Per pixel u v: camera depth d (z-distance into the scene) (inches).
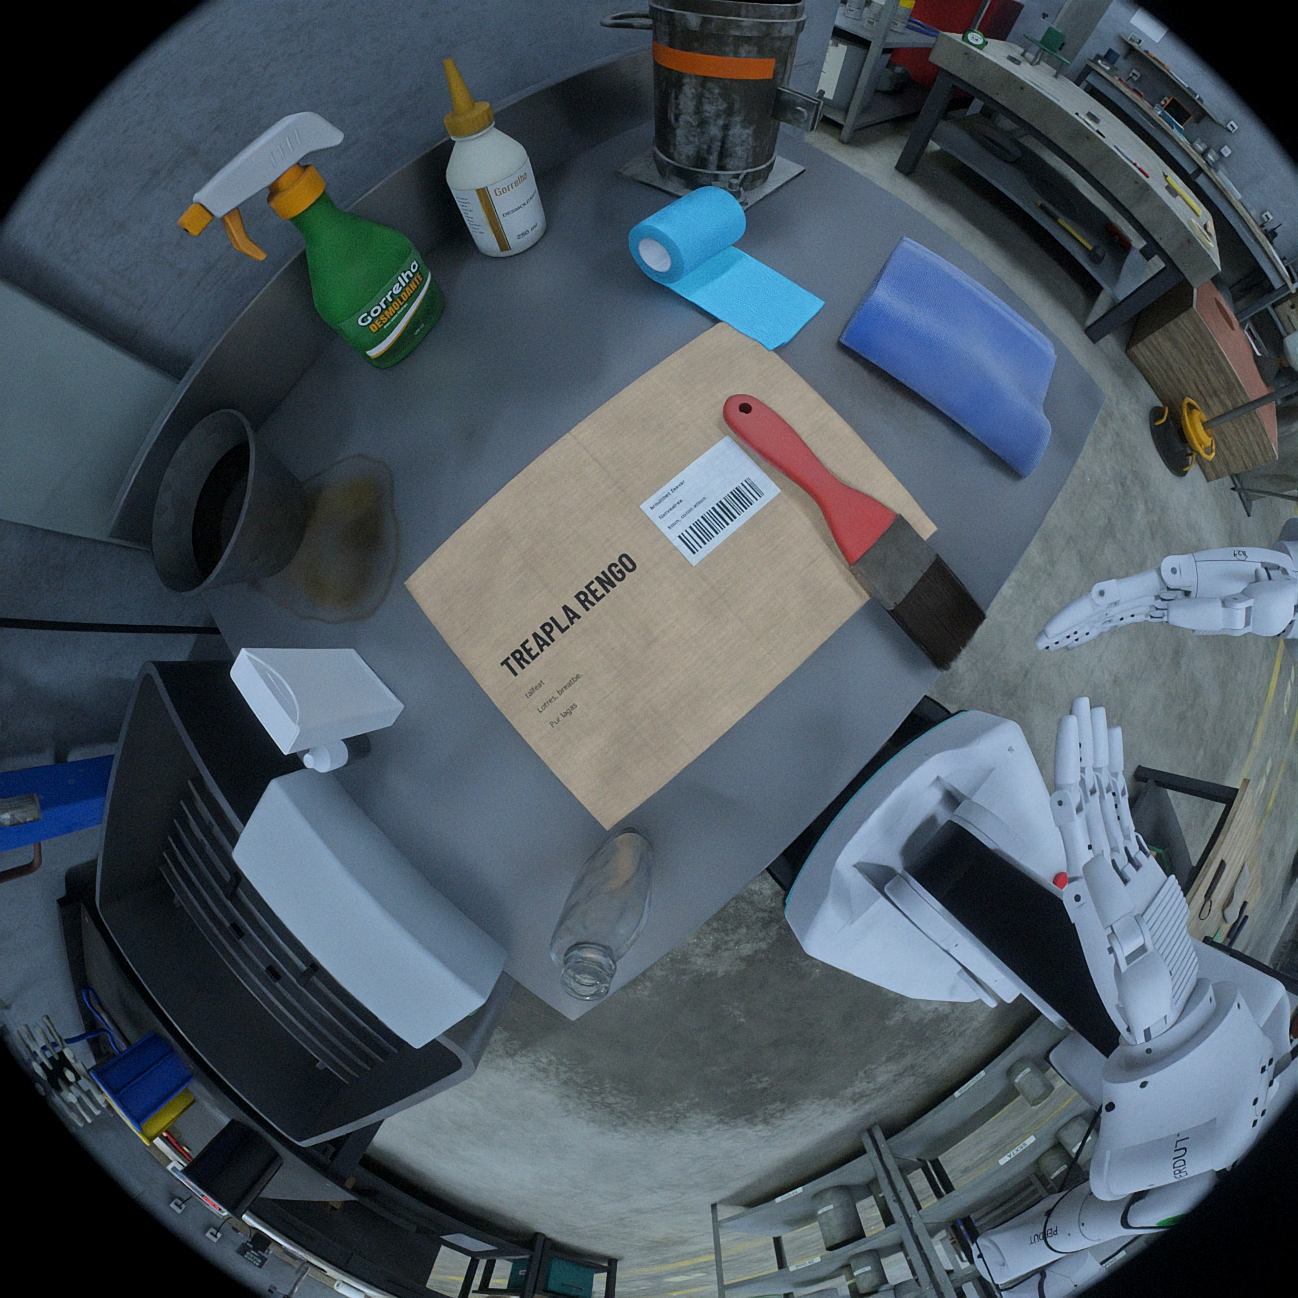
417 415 11.96
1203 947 7.27
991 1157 38.83
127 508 8.32
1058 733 6.45
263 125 4.30
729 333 11.87
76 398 4.90
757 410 11.18
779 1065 40.66
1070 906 5.39
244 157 3.30
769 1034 40.87
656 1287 36.44
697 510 11.69
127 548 10.52
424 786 11.60
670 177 11.87
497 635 11.57
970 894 20.71
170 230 4.64
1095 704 42.28
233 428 9.19
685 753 11.48
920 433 11.97
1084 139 18.20
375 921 9.13
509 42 6.90
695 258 10.70
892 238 12.26
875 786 31.62
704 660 11.56
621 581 11.62
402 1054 15.54
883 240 12.25
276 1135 10.25
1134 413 43.75
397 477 11.89
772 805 11.61
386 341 10.78
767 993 41.11
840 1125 40.11
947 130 36.54
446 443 11.93
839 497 11.12
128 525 8.68
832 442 11.76
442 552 11.64
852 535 11.06
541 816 11.59
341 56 3.86
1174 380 38.65
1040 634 8.55
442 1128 39.80
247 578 10.22
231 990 16.01
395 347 11.24
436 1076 10.88
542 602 11.60
